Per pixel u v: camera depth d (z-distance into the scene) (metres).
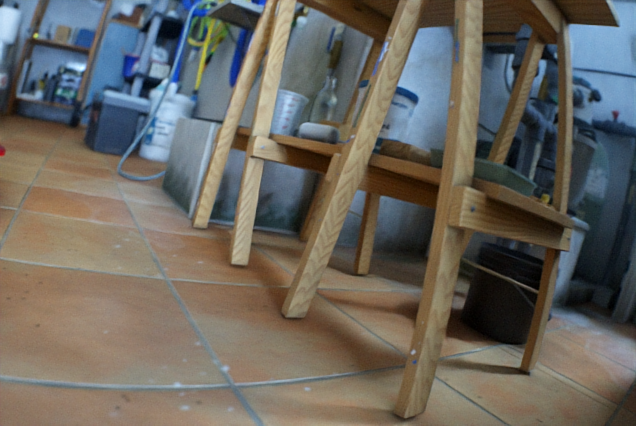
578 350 0.853
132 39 4.108
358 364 0.578
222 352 0.509
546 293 0.648
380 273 1.192
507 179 0.467
